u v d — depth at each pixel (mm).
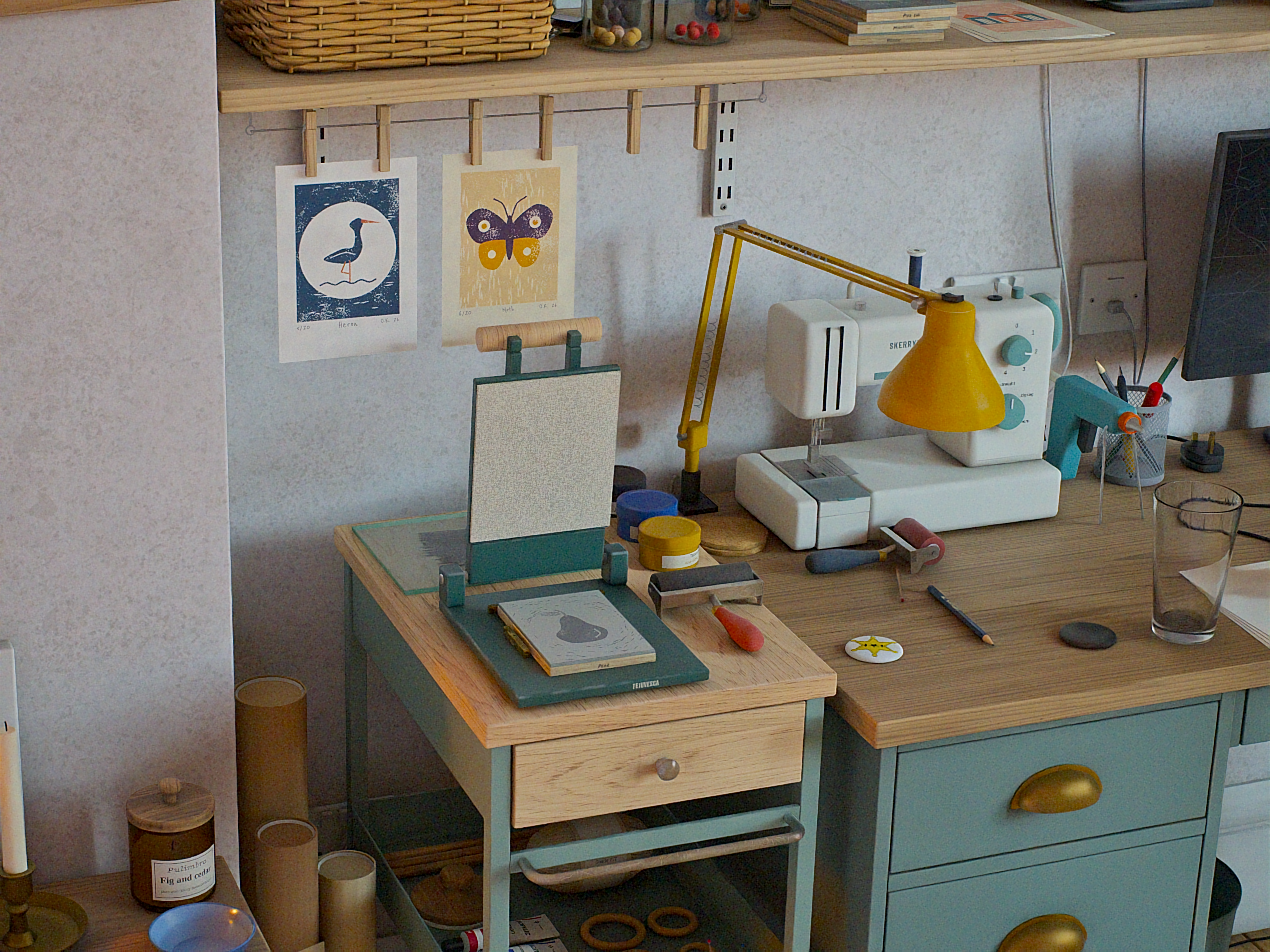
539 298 2549
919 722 2474
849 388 2820
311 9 2381
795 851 2544
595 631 2479
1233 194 2970
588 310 2891
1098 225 3103
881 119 2945
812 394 2805
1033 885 2630
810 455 2886
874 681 2541
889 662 2582
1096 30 2700
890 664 2578
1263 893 3545
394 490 2878
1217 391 3254
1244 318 3050
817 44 2605
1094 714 2583
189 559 2476
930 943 2605
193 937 2399
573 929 2770
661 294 2918
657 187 2870
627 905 2819
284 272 2441
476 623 2518
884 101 2939
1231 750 3468
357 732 2846
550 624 2491
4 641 2427
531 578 2663
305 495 2840
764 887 2803
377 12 2407
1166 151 3103
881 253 3005
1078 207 3084
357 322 2486
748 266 2947
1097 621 2690
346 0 2390
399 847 2922
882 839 2537
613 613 2519
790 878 2563
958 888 2594
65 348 2360
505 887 2427
